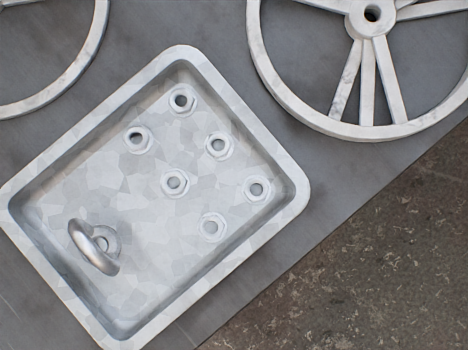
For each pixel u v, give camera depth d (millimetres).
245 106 557
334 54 589
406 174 1205
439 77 587
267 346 1194
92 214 580
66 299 551
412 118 586
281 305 1196
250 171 581
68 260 577
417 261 1199
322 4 567
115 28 590
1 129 587
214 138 569
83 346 580
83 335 580
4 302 581
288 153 585
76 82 588
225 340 1194
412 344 1193
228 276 581
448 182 1204
